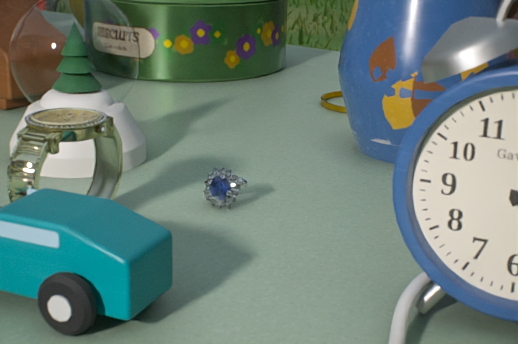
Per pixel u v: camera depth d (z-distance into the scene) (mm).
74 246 331
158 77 785
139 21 774
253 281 385
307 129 639
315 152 582
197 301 365
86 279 333
